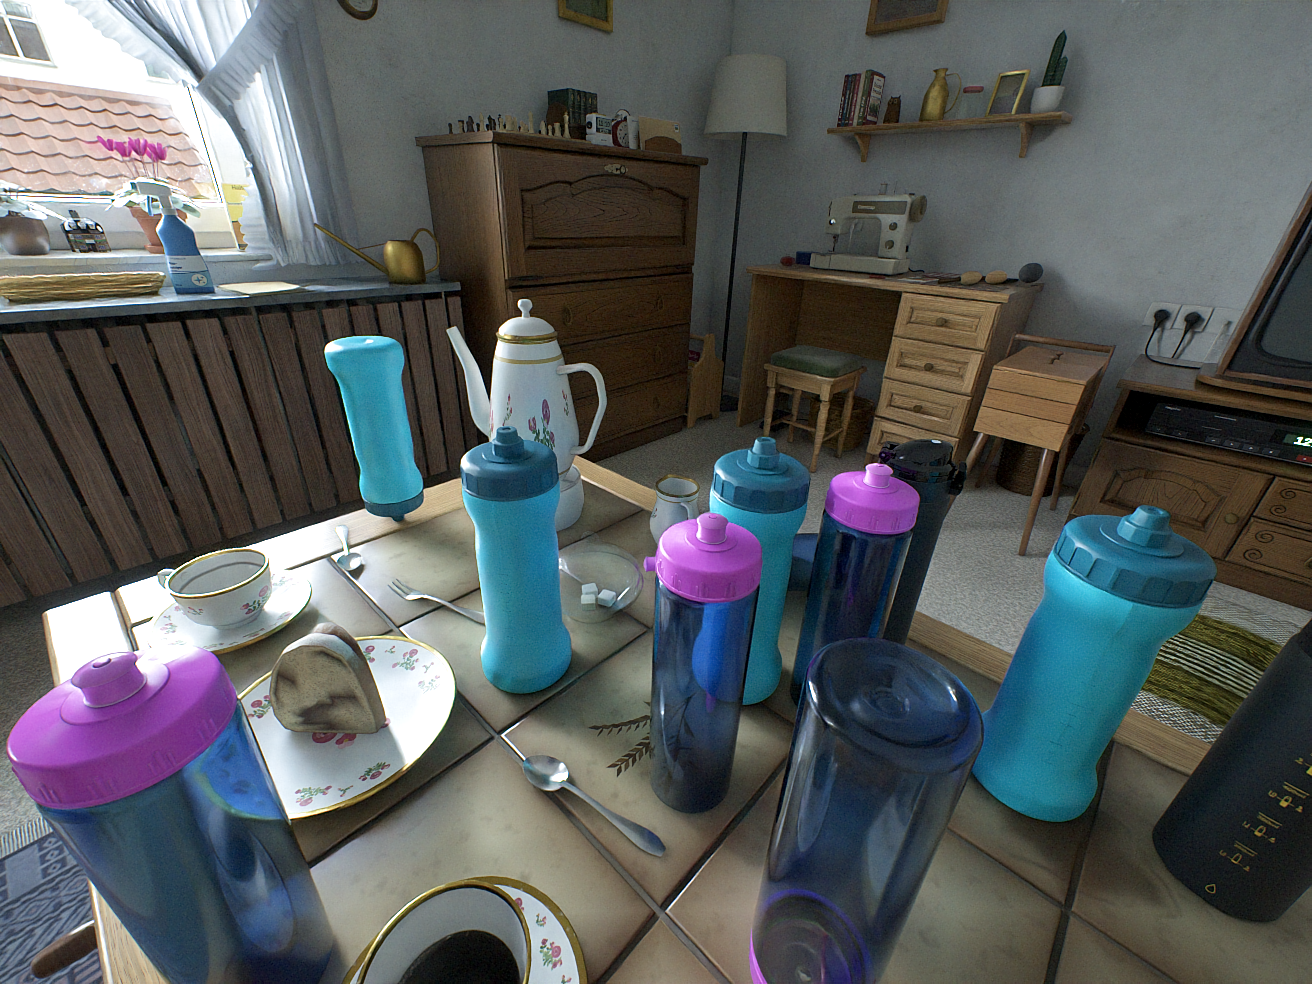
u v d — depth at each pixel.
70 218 1.489
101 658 0.236
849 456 2.557
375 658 0.567
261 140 1.561
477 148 1.694
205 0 1.417
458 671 0.570
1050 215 2.130
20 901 0.880
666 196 2.175
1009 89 2.042
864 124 2.340
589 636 0.621
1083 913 0.393
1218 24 1.734
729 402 3.149
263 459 1.745
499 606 0.501
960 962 0.365
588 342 2.135
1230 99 1.761
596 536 0.807
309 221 1.731
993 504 2.177
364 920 0.375
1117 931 0.384
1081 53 1.947
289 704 0.477
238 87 1.485
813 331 2.871
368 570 0.718
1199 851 0.397
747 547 0.359
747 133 2.747
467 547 0.772
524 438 0.738
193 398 1.471
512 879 0.380
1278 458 1.613
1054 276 2.178
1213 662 0.826
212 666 0.260
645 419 2.518
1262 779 0.360
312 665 0.456
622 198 2.019
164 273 1.556
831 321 2.789
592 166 1.885
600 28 2.212
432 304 1.835
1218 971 0.367
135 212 1.513
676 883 0.400
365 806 0.443
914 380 2.168
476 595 0.680
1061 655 0.396
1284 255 1.460
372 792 0.434
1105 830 0.444
